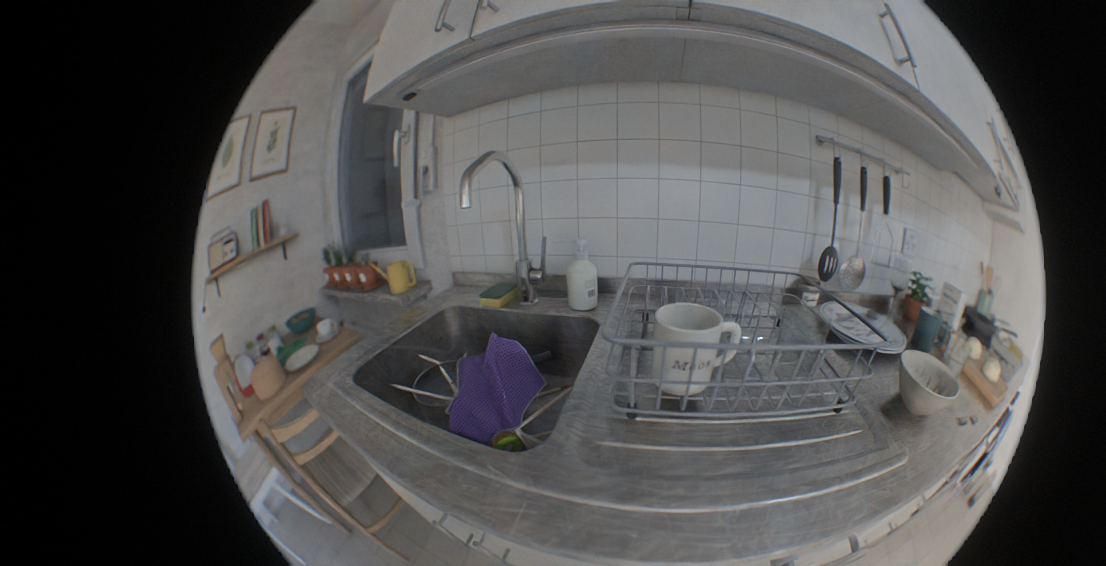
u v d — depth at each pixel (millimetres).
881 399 261
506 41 276
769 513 164
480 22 220
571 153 599
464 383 422
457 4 195
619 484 216
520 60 356
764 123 497
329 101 543
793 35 199
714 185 580
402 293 716
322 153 674
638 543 156
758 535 145
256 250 320
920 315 354
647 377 390
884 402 253
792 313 577
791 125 482
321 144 642
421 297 815
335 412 219
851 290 548
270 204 397
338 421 207
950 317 332
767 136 508
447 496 175
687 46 320
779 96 454
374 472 475
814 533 125
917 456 137
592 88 527
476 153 623
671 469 237
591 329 579
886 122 324
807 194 541
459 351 651
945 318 356
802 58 238
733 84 454
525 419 497
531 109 563
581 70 438
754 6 170
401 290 719
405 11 180
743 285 649
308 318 659
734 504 180
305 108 385
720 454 249
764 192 563
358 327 859
